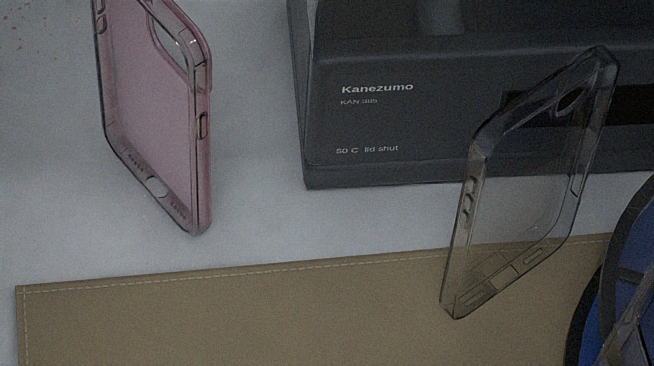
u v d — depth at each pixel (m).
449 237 0.864
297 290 0.841
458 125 0.832
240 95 0.900
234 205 0.867
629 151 0.867
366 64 0.786
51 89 0.897
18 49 0.908
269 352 0.824
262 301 0.837
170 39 0.915
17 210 0.861
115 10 0.797
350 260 0.850
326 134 0.828
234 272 0.844
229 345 0.825
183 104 0.792
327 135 0.829
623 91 0.820
